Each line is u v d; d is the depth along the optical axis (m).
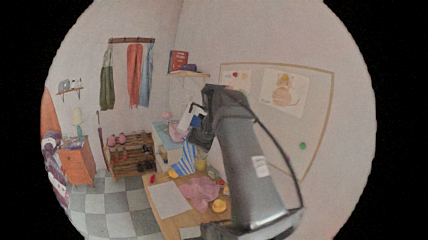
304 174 0.344
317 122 0.304
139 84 1.225
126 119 1.308
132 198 1.005
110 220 0.633
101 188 0.944
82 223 0.343
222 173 0.781
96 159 1.154
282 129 0.425
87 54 0.728
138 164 1.366
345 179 0.192
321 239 0.160
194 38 0.915
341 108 0.226
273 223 0.089
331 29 0.155
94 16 0.494
